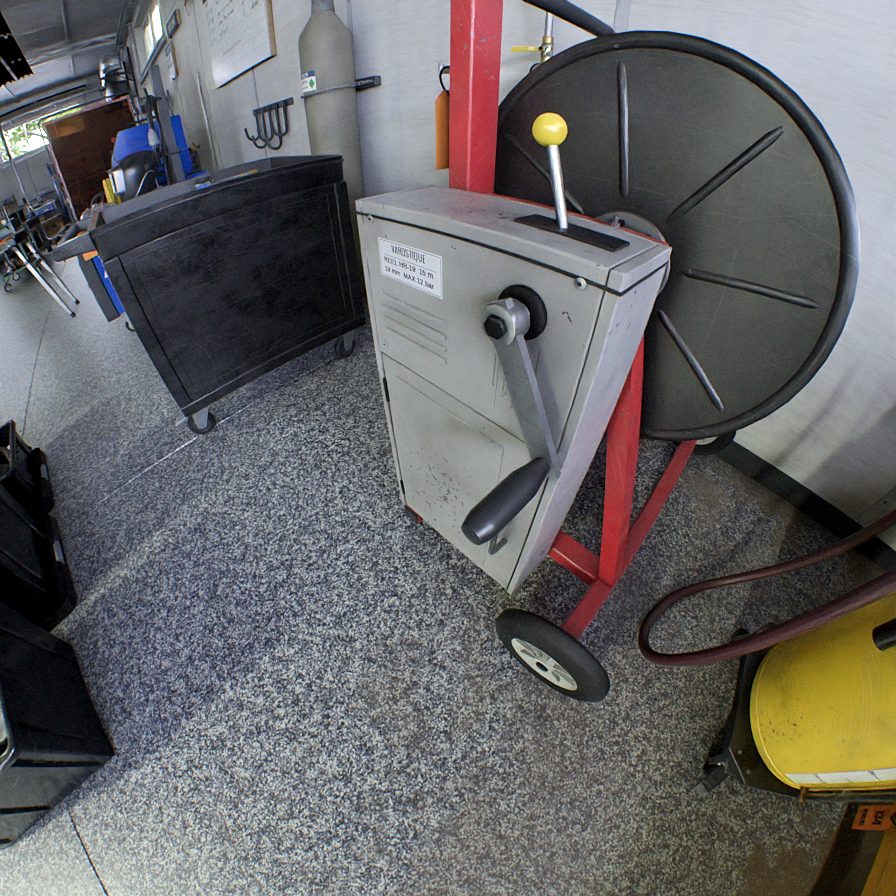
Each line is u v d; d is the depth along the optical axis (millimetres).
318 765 535
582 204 391
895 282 488
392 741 582
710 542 881
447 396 448
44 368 1476
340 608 772
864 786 235
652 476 1043
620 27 578
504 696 649
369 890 373
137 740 495
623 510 540
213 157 2628
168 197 985
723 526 914
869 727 245
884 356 577
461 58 296
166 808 412
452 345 384
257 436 1132
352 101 1163
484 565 671
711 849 382
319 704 622
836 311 249
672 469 870
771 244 269
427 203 335
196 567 808
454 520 645
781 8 333
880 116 336
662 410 471
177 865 335
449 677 677
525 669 688
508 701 642
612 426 466
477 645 725
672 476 855
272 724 581
